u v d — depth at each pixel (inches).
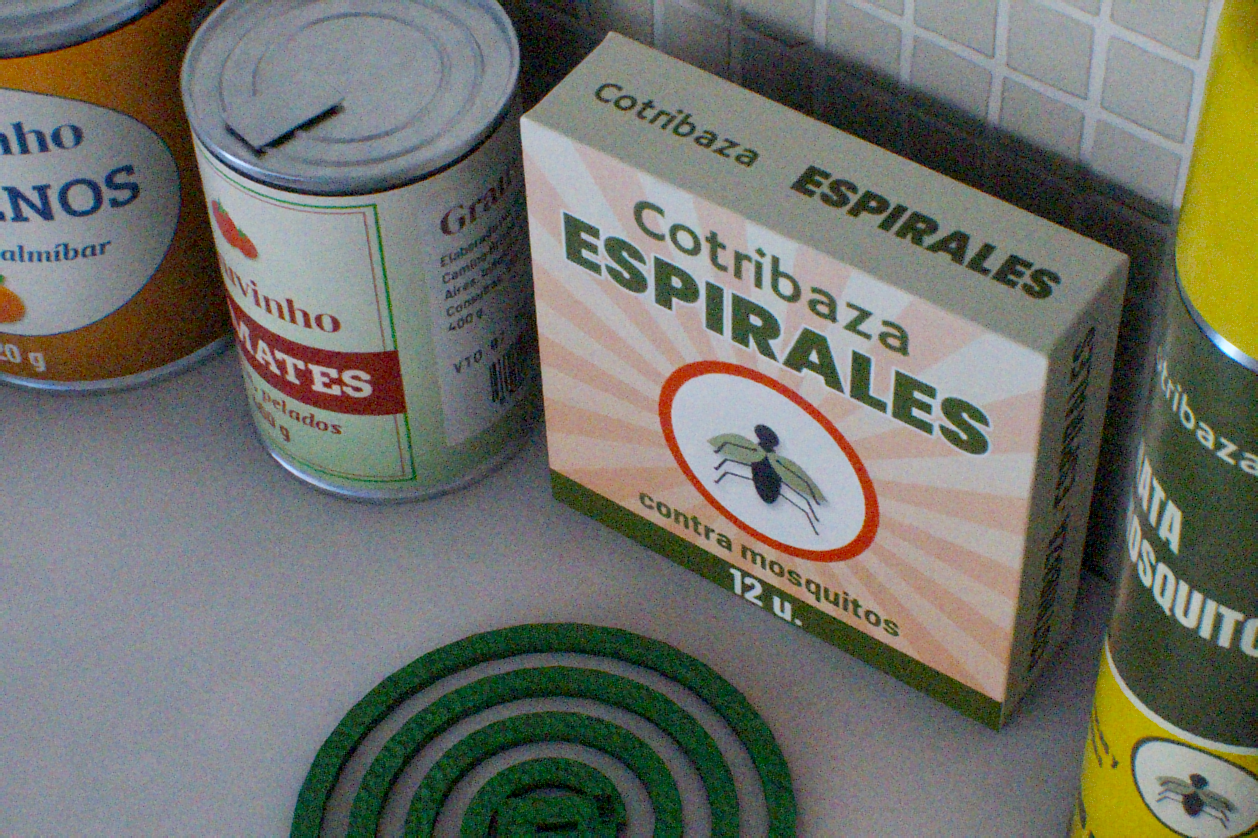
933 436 20.68
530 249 24.09
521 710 23.33
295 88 22.55
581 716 23.11
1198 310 16.38
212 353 26.17
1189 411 16.98
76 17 22.90
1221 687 18.51
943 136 21.70
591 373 23.02
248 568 24.48
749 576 23.70
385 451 24.35
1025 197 21.53
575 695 23.38
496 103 22.25
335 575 24.40
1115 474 23.09
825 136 20.92
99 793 22.89
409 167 21.76
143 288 25.07
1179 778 19.54
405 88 22.63
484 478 25.12
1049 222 20.21
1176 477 17.49
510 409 24.82
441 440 24.40
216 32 23.17
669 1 22.86
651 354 22.26
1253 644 18.03
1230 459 16.87
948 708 23.21
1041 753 22.87
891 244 20.10
